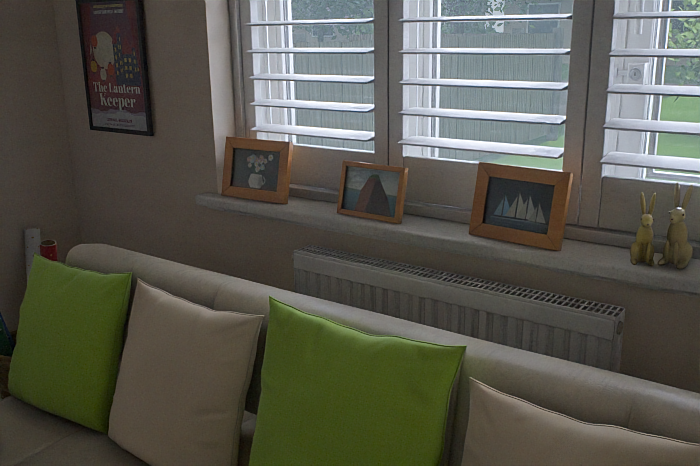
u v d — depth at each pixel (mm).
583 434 1053
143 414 1507
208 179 2085
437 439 1194
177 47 2032
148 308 1587
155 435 1477
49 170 2404
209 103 2009
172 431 1455
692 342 1387
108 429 1691
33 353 1750
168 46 2053
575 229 1561
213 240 2134
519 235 1539
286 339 1348
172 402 1466
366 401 1213
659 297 1405
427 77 1843
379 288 1684
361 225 1739
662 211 1459
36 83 2319
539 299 1467
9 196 2302
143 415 1507
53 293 1759
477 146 1657
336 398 1240
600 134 1493
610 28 1432
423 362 1202
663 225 1465
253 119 2057
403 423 1187
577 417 1126
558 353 1453
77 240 2533
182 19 1994
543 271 1537
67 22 2302
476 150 1638
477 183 1603
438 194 1760
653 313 1419
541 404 1159
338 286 1763
